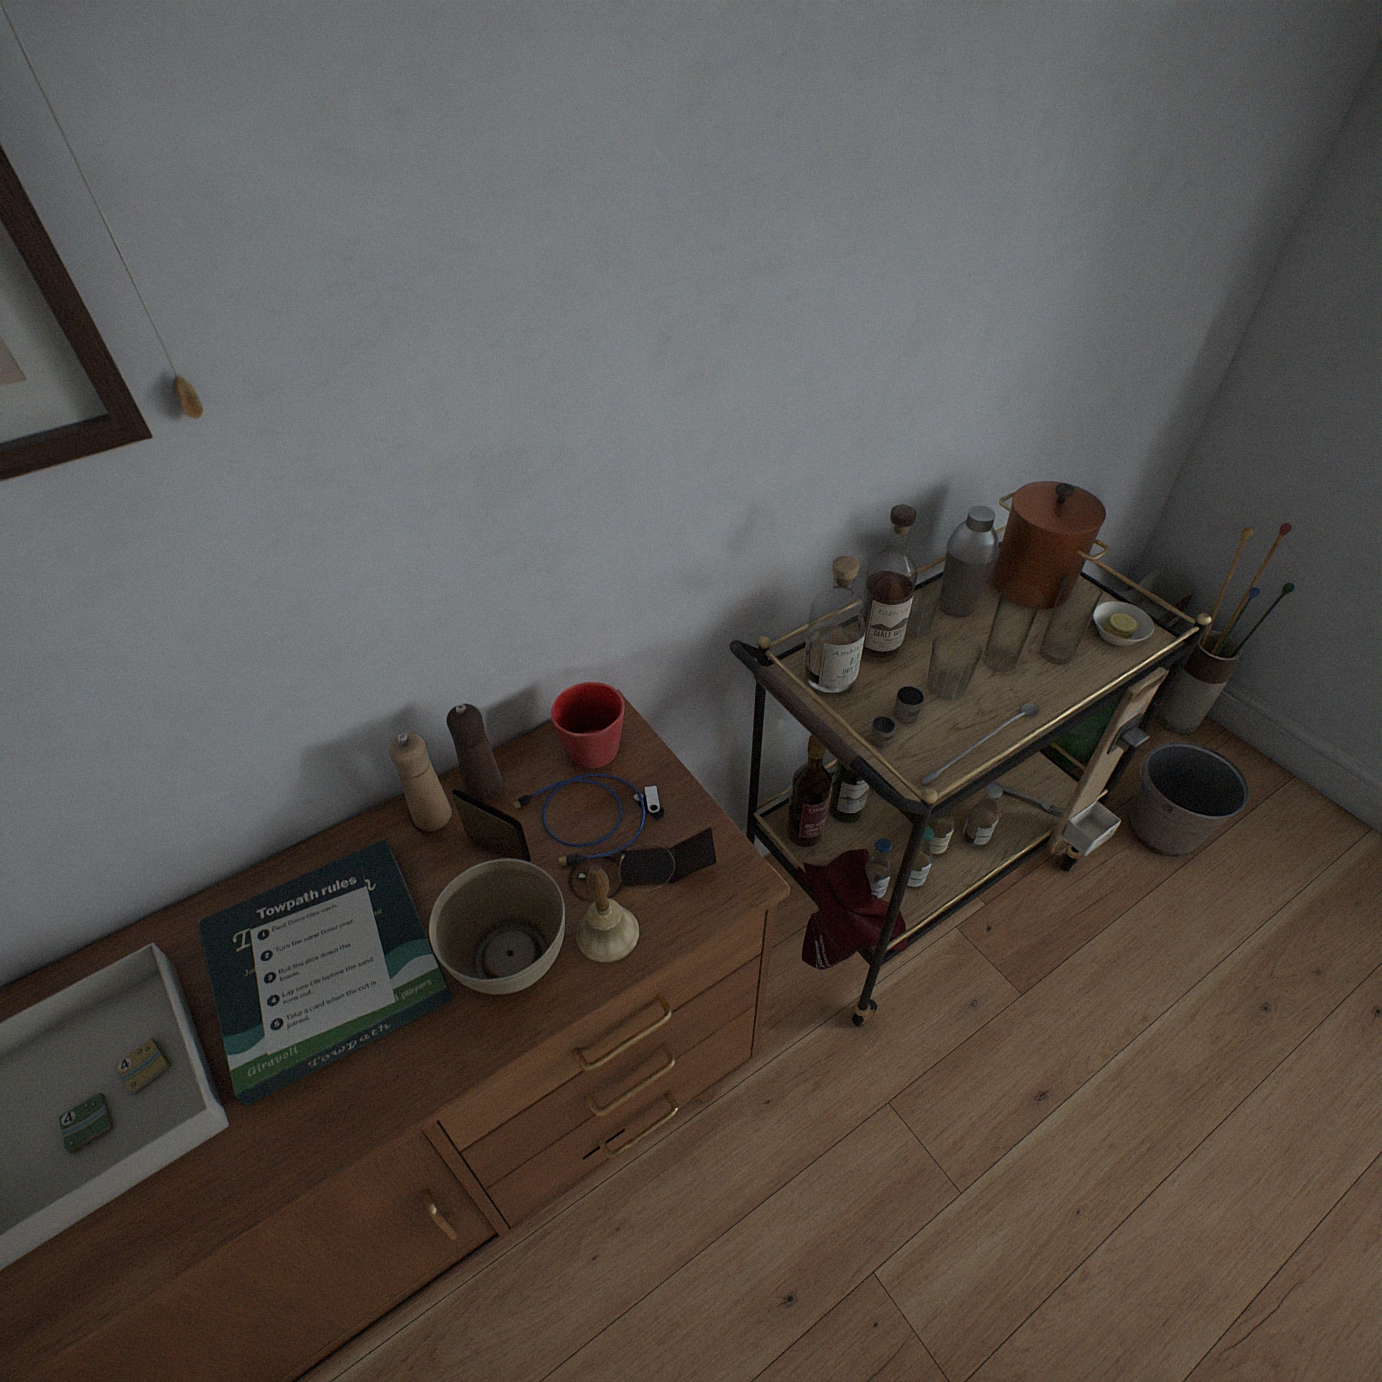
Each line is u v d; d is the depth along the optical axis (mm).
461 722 1181
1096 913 2031
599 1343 1495
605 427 1125
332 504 976
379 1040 1054
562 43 826
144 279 753
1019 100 1184
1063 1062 1801
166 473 858
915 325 1337
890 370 1367
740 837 1244
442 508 1060
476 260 903
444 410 984
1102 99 1272
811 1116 1739
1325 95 1583
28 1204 939
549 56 826
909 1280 1549
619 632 1380
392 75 765
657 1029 1263
